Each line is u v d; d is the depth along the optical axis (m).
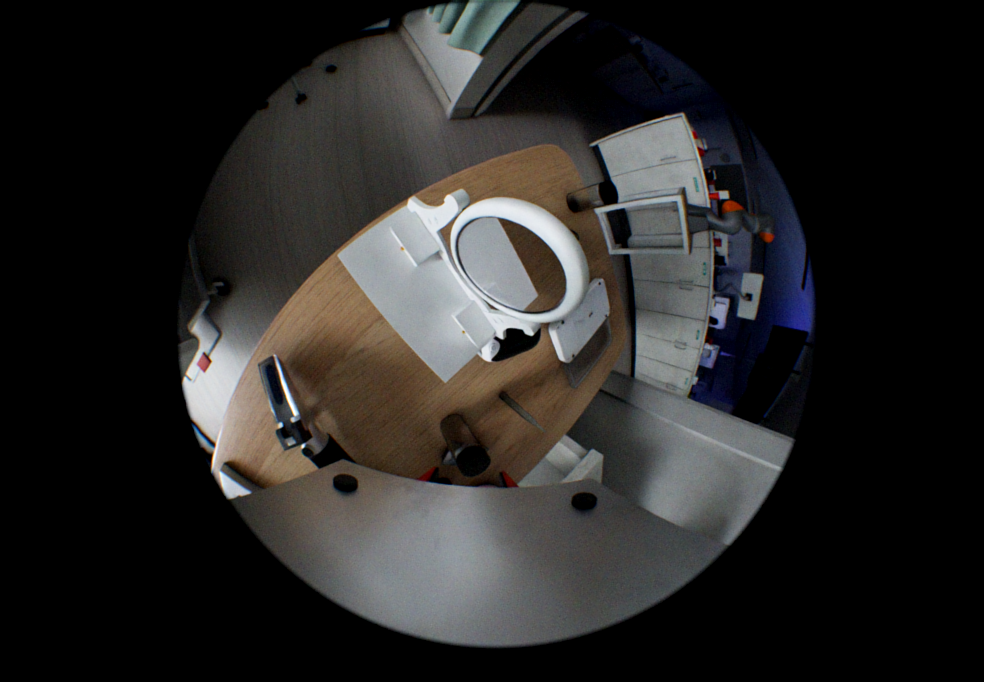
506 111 0.888
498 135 0.919
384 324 0.134
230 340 0.378
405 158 0.716
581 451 0.419
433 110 0.682
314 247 0.607
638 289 1.923
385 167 0.681
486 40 0.216
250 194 0.306
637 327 2.187
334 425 0.119
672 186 1.000
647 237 1.391
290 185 0.443
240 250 0.357
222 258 0.284
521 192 0.170
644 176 1.159
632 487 0.530
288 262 0.546
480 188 0.149
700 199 0.847
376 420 0.140
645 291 1.851
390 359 0.140
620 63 0.696
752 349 2.023
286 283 0.559
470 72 0.416
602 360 0.312
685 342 1.622
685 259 1.263
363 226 0.713
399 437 0.153
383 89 0.482
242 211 0.305
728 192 0.722
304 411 0.089
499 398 0.205
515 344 0.164
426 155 0.763
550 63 0.890
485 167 0.146
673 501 0.369
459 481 0.202
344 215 0.650
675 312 1.612
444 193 0.135
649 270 1.682
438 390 0.167
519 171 0.164
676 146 0.732
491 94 0.615
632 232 1.622
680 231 1.174
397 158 0.696
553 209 0.195
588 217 0.228
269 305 0.519
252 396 0.073
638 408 0.832
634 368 2.588
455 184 0.138
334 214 0.622
